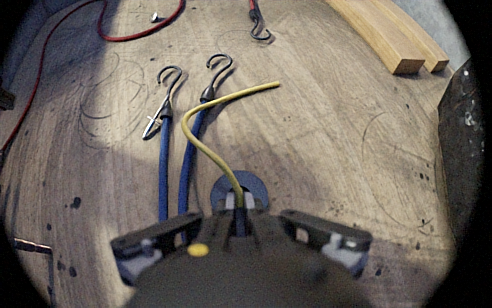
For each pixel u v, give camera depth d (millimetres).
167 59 276
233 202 150
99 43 305
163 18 329
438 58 272
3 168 191
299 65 274
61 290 134
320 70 272
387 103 252
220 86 253
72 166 202
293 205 192
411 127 236
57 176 195
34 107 243
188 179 201
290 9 349
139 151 213
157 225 108
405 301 135
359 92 258
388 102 253
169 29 311
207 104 226
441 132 201
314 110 241
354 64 284
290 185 200
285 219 120
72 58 292
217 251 73
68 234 166
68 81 264
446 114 198
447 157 181
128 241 88
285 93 251
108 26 331
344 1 326
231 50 284
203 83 255
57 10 416
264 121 232
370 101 252
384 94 260
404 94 264
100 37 314
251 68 268
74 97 248
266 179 203
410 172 206
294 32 311
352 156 215
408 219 180
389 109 248
